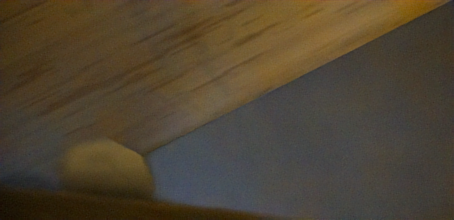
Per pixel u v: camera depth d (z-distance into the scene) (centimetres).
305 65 23.3
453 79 125.2
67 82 21.9
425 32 123.4
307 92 120.5
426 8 23.9
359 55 121.6
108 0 21.9
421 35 123.3
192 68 22.6
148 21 22.2
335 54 23.5
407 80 123.6
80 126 22.1
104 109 22.2
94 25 21.9
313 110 121.0
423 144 125.3
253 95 23.1
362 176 123.8
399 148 124.6
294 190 121.8
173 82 22.5
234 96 22.9
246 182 120.1
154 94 22.4
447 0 24.1
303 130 121.0
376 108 123.1
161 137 22.7
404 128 124.4
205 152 118.3
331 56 23.5
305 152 121.5
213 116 22.9
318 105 121.1
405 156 124.9
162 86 22.5
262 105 119.3
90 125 22.2
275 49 23.0
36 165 22.0
